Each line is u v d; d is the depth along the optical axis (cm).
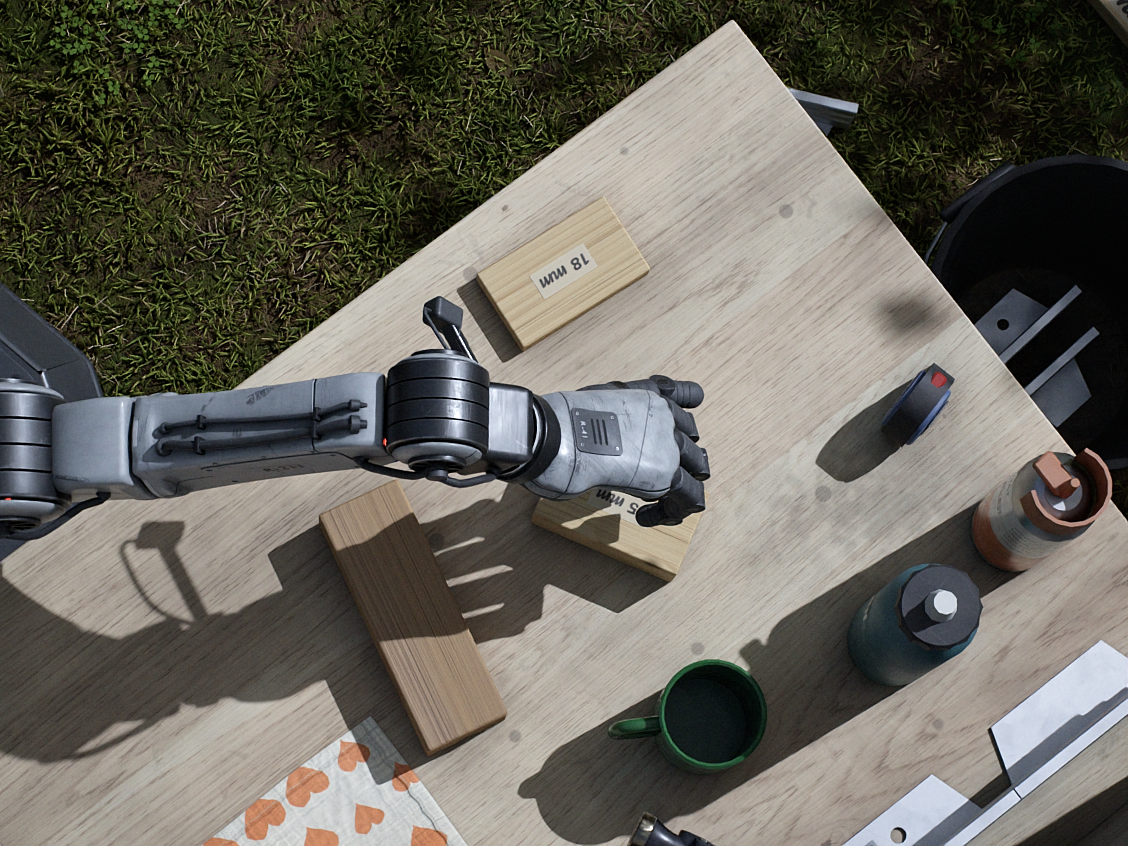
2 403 239.3
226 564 260.8
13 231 351.7
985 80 359.8
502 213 267.0
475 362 231.9
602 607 262.0
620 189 267.9
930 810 260.6
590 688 260.9
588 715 260.5
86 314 349.6
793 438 265.3
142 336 350.4
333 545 257.1
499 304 263.8
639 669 261.4
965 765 261.7
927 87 360.6
